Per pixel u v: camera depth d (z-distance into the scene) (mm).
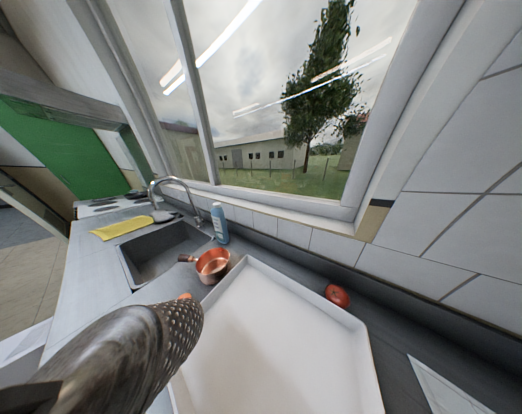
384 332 323
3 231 2893
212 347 302
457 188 234
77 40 1002
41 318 1289
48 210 2315
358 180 368
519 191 214
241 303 383
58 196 2463
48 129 2020
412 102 257
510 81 192
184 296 367
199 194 878
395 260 321
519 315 264
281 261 531
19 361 743
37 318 1295
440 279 292
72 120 1121
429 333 328
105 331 143
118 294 446
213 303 388
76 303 438
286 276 421
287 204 548
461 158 222
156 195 1535
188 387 260
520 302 257
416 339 317
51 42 1363
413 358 291
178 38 570
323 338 307
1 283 1710
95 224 960
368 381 247
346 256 390
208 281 431
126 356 132
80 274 544
